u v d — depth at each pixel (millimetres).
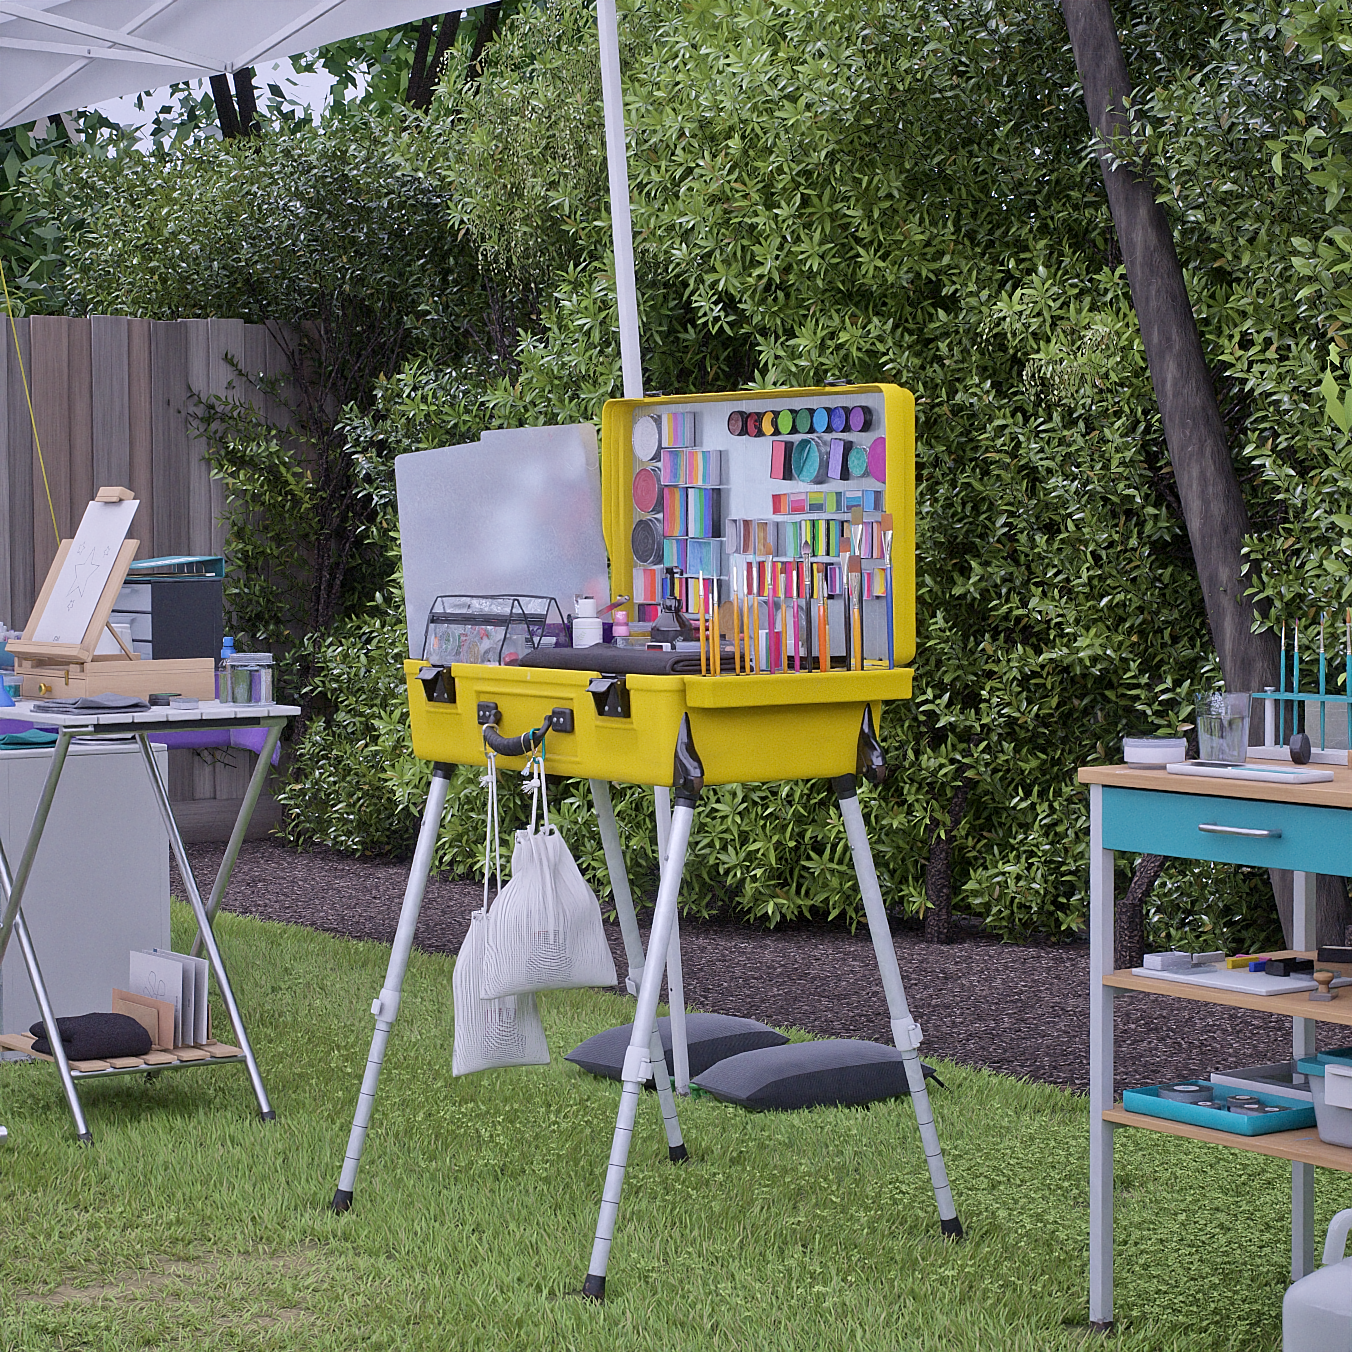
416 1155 5467
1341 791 3819
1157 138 7144
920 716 8088
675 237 8574
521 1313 4302
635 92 8613
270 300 11342
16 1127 5618
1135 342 7504
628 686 4508
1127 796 4139
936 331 8028
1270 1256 4583
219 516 10772
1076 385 7463
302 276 10585
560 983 4681
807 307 8256
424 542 5064
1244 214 7319
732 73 8109
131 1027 5709
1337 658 6960
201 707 5700
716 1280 4492
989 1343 4194
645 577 5211
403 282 10409
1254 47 6713
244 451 10783
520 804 9196
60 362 10429
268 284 11047
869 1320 4271
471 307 10357
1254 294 7039
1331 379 6146
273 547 10637
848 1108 5885
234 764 10837
